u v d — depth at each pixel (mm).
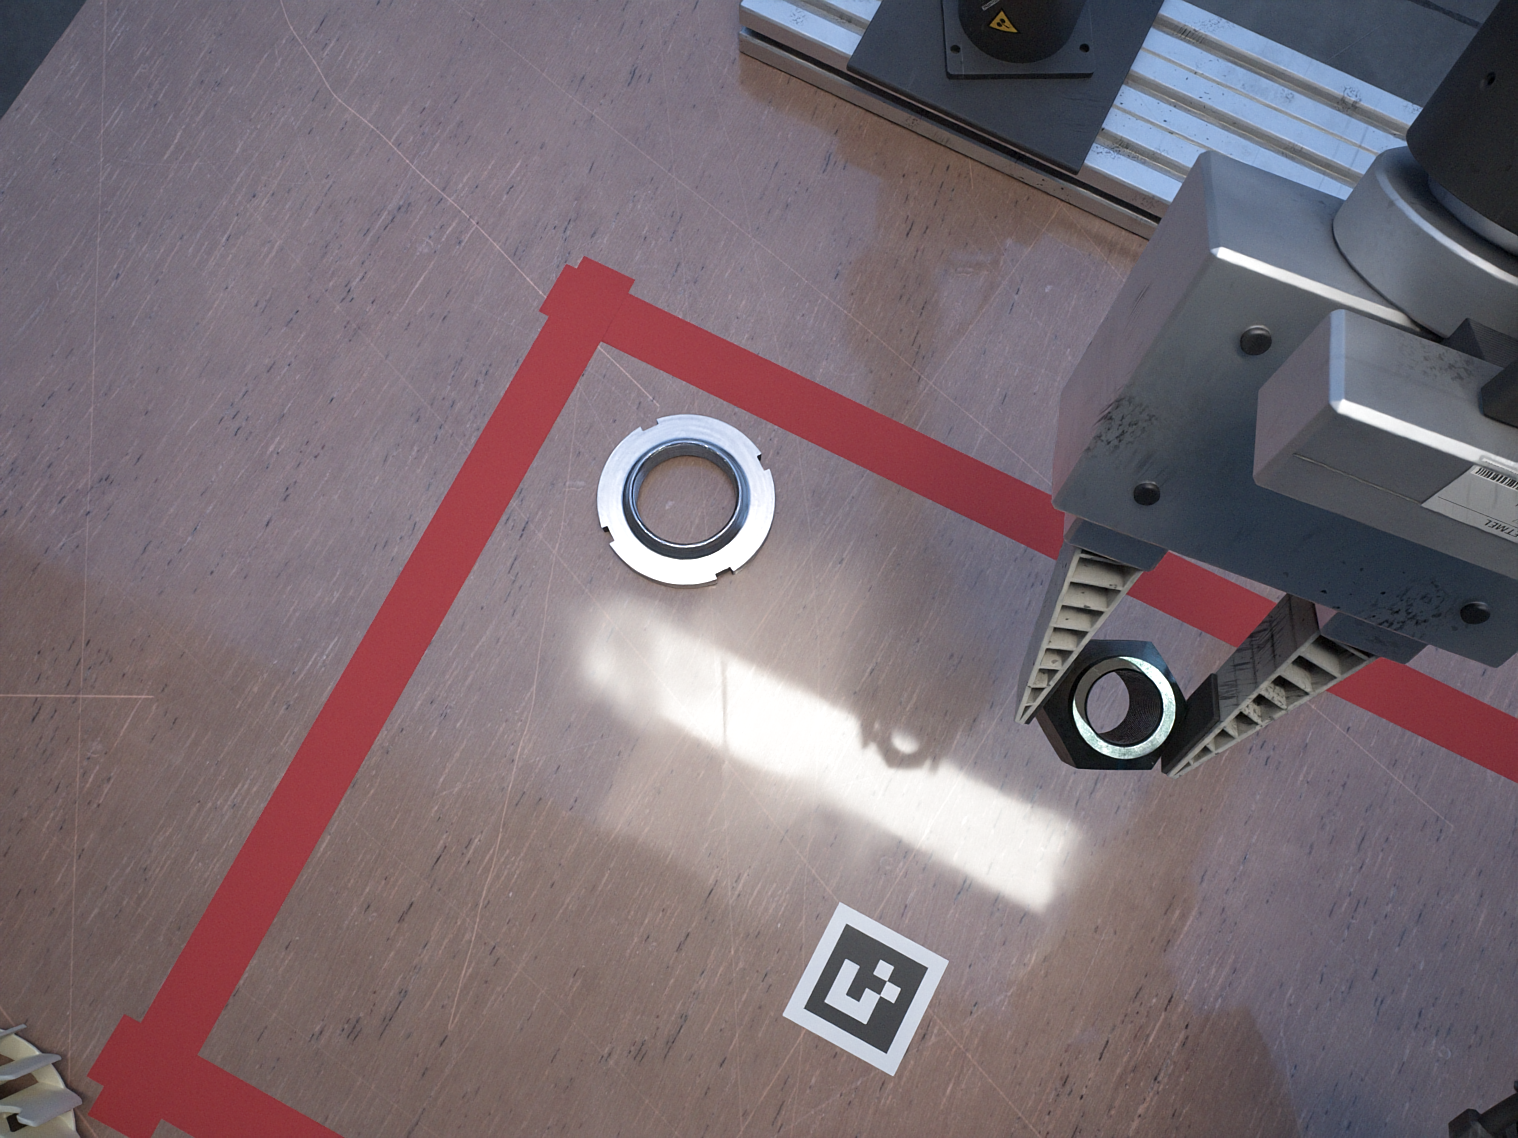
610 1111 543
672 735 577
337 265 620
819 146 642
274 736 572
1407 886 573
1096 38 607
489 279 621
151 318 612
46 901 554
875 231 633
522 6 653
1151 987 560
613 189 633
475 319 617
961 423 613
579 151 637
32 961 549
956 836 572
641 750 575
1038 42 581
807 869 567
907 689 585
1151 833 575
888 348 620
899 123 643
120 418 601
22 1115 491
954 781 577
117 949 551
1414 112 611
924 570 597
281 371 608
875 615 592
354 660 580
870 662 587
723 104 645
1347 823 578
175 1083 540
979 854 570
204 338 610
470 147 636
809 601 592
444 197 630
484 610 587
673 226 630
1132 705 369
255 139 633
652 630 587
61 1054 541
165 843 561
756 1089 547
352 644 582
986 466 608
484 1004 551
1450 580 261
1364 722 588
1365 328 190
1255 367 236
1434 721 589
